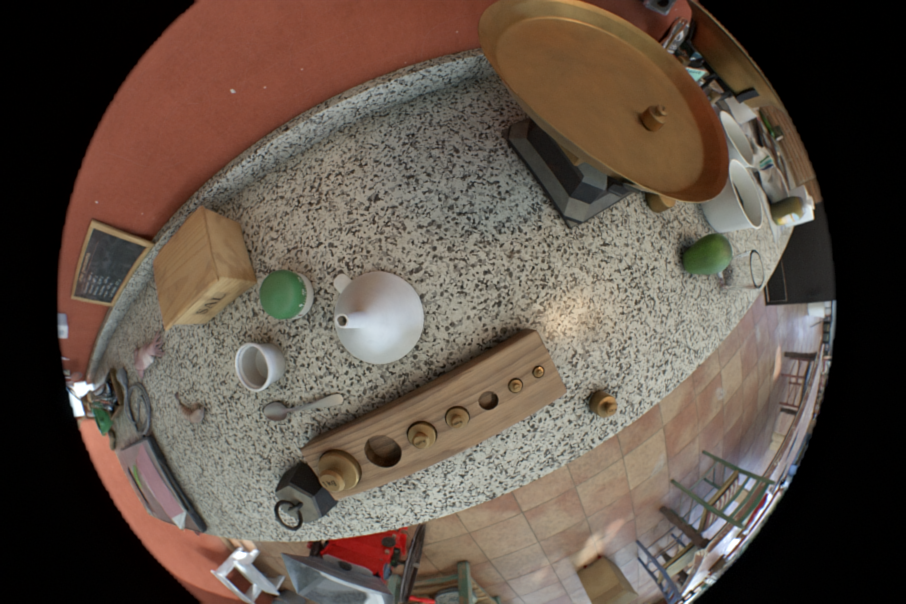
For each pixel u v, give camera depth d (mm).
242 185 346
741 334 1244
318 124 323
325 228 352
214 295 295
